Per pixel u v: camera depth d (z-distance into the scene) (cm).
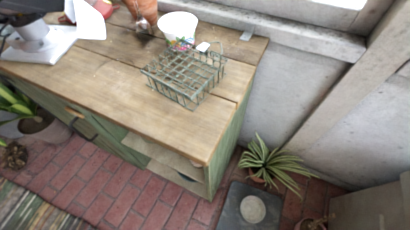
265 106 78.5
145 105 37.3
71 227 92.4
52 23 55.3
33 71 43.4
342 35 45.5
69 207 98.4
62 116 73.6
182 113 36.1
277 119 81.8
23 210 96.8
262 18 50.2
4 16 39.9
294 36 47.3
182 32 42.0
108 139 67.0
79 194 102.1
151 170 100.4
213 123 34.8
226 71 42.7
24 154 114.3
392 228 57.7
